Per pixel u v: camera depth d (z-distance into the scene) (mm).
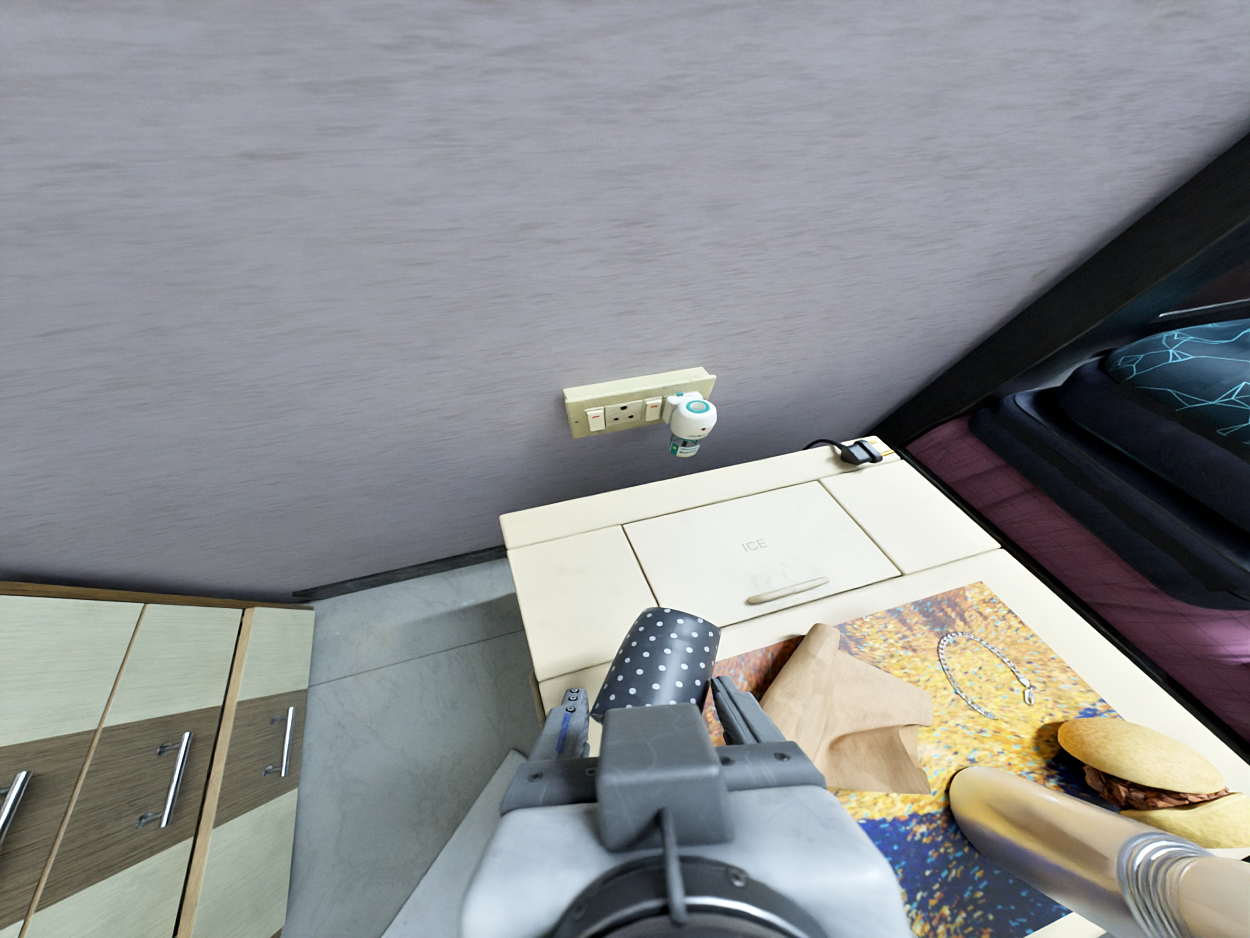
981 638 346
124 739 476
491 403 390
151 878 454
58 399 265
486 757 699
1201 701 455
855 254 330
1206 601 403
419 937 557
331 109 170
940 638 346
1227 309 487
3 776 380
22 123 152
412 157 193
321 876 603
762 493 450
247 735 604
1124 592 486
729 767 111
